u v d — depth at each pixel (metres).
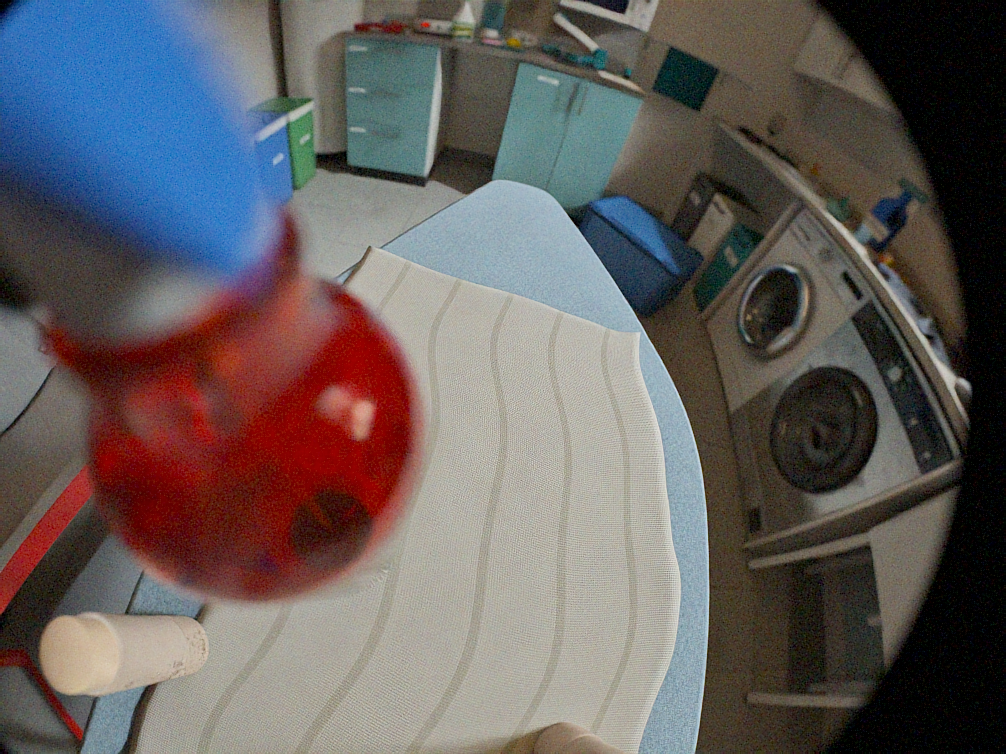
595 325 0.305
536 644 0.169
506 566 0.193
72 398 0.249
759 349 1.175
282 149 1.644
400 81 1.537
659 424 0.257
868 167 0.874
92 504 0.923
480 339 0.285
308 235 1.743
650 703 0.145
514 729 0.142
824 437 1.023
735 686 0.734
